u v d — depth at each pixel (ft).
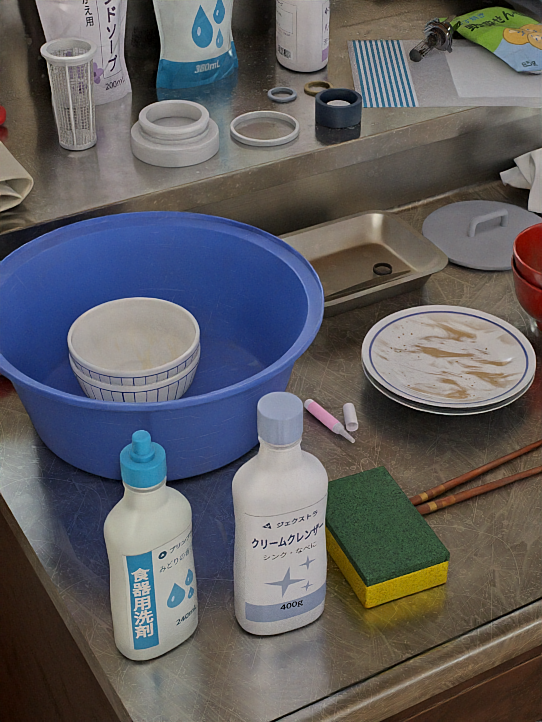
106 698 3.262
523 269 4.190
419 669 3.180
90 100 4.566
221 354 4.246
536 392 4.093
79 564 3.483
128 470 2.905
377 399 4.066
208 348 4.273
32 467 3.806
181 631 3.225
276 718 3.137
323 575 3.242
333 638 3.270
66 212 4.293
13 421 3.981
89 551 3.523
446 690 3.461
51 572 3.459
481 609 3.348
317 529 3.129
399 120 4.850
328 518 3.466
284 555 3.121
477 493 3.691
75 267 4.175
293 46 5.145
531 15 5.657
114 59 4.890
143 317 4.064
